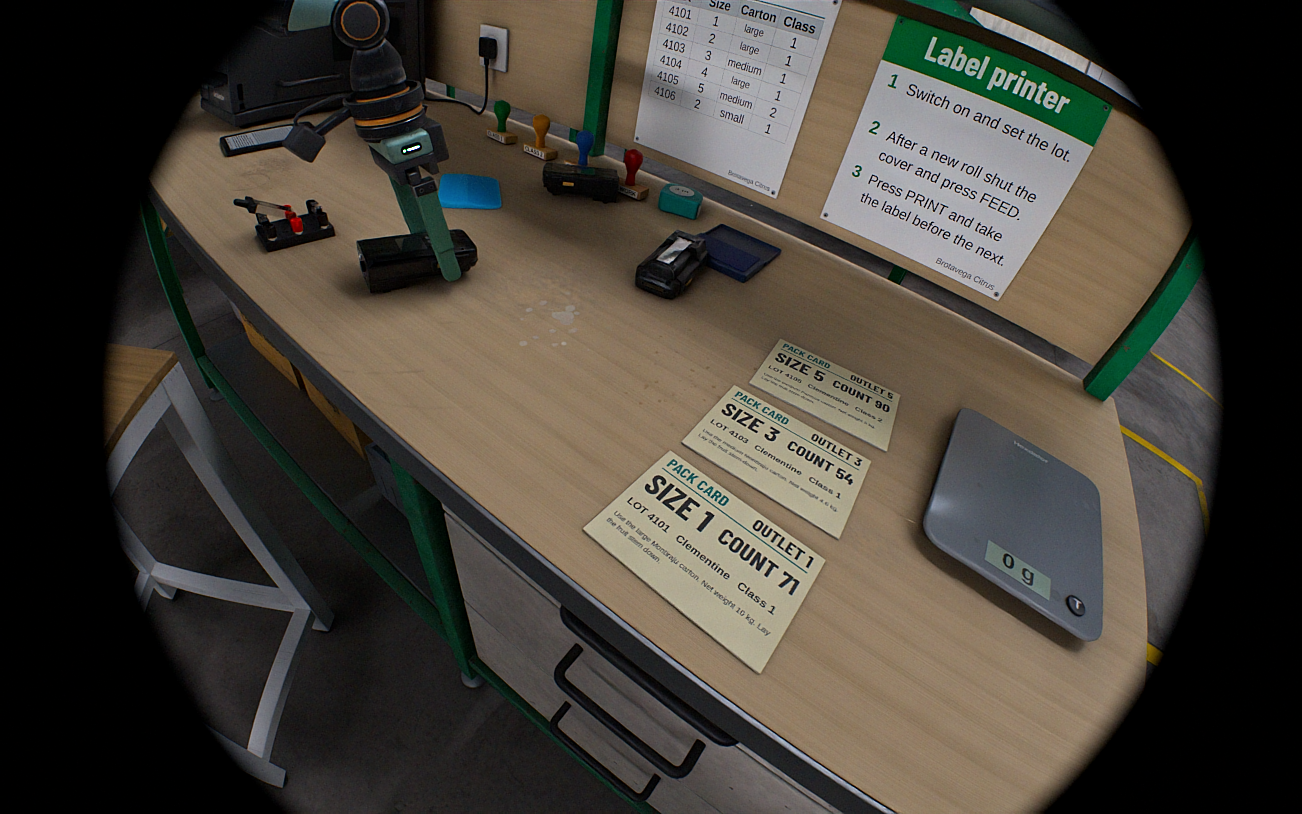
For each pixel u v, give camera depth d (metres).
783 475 0.410
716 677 0.282
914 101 0.616
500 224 0.649
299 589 0.864
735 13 0.680
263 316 0.432
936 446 0.483
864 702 0.285
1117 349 0.598
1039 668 0.318
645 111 0.843
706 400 0.465
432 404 0.394
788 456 0.428
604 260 0.629
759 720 0.269
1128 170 0.508
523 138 0.944
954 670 0.309
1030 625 0.345
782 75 0.693
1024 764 0.264
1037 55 0.508
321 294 0.470
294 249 0.520
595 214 0.730
